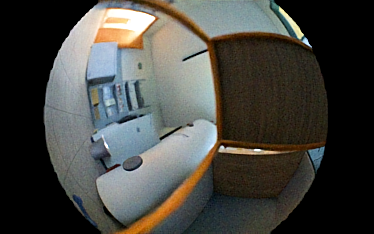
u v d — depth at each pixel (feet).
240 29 3.801
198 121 4.068
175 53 7.963
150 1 0.177
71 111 0.945
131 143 4.375
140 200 0.988
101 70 4.076
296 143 0.495
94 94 4.410
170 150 2.223
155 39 8.917
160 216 0.324
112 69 4.854
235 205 1.505
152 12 4.226
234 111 1.056
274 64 0.556
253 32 0.506
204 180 1.703
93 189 0.658
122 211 0.612
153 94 10.652
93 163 1.621
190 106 8.780
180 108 9.602
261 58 0.641
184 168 1.952
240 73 0.874
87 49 1.868
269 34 0.377
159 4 0.230
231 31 4.317
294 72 0.376
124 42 6.090
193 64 7.287
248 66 0.784
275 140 0.754
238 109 1.017
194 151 2.443
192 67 7.439
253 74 0.779
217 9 3.706
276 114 0.707
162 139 8.182
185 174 1.874
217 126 1.178
